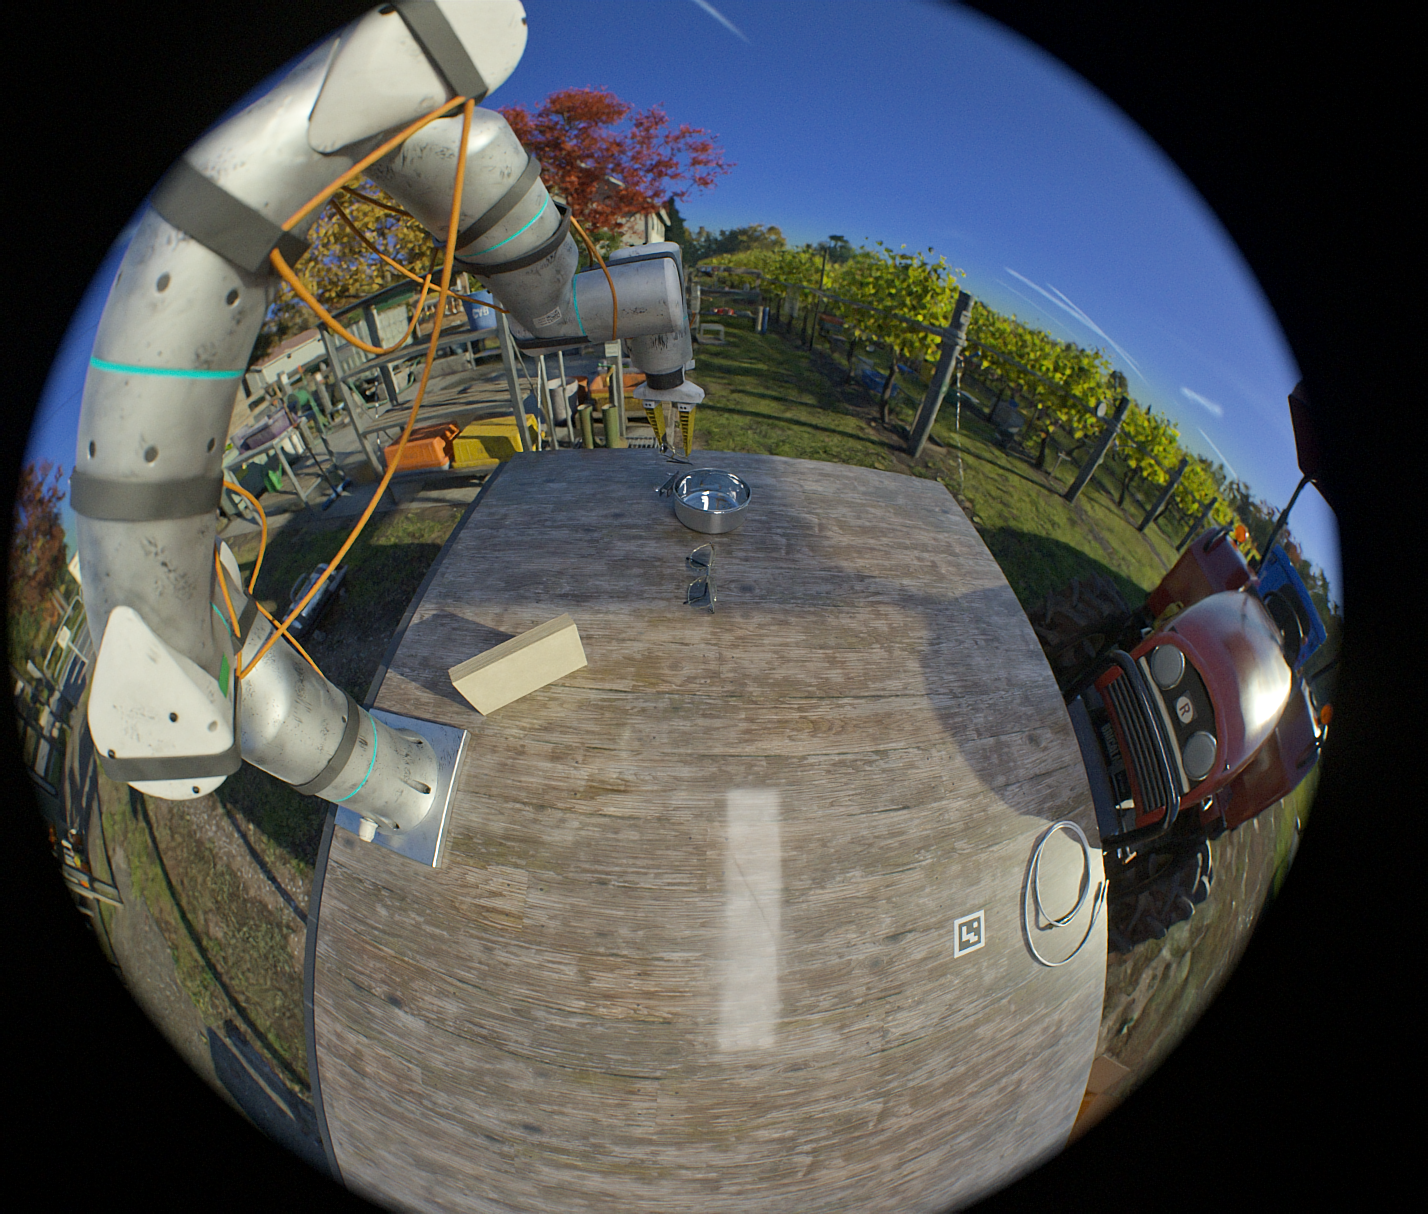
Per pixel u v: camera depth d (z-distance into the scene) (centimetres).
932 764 44.3
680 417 59.4
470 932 30.0
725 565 68.7
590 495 82.6
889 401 391.2
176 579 7.1
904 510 83.2
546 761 45.7
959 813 39.0
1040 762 41.4
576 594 63.9
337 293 652.4
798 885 35.7
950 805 40.0
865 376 439.7
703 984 28.2
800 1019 24.2
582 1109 15.1
